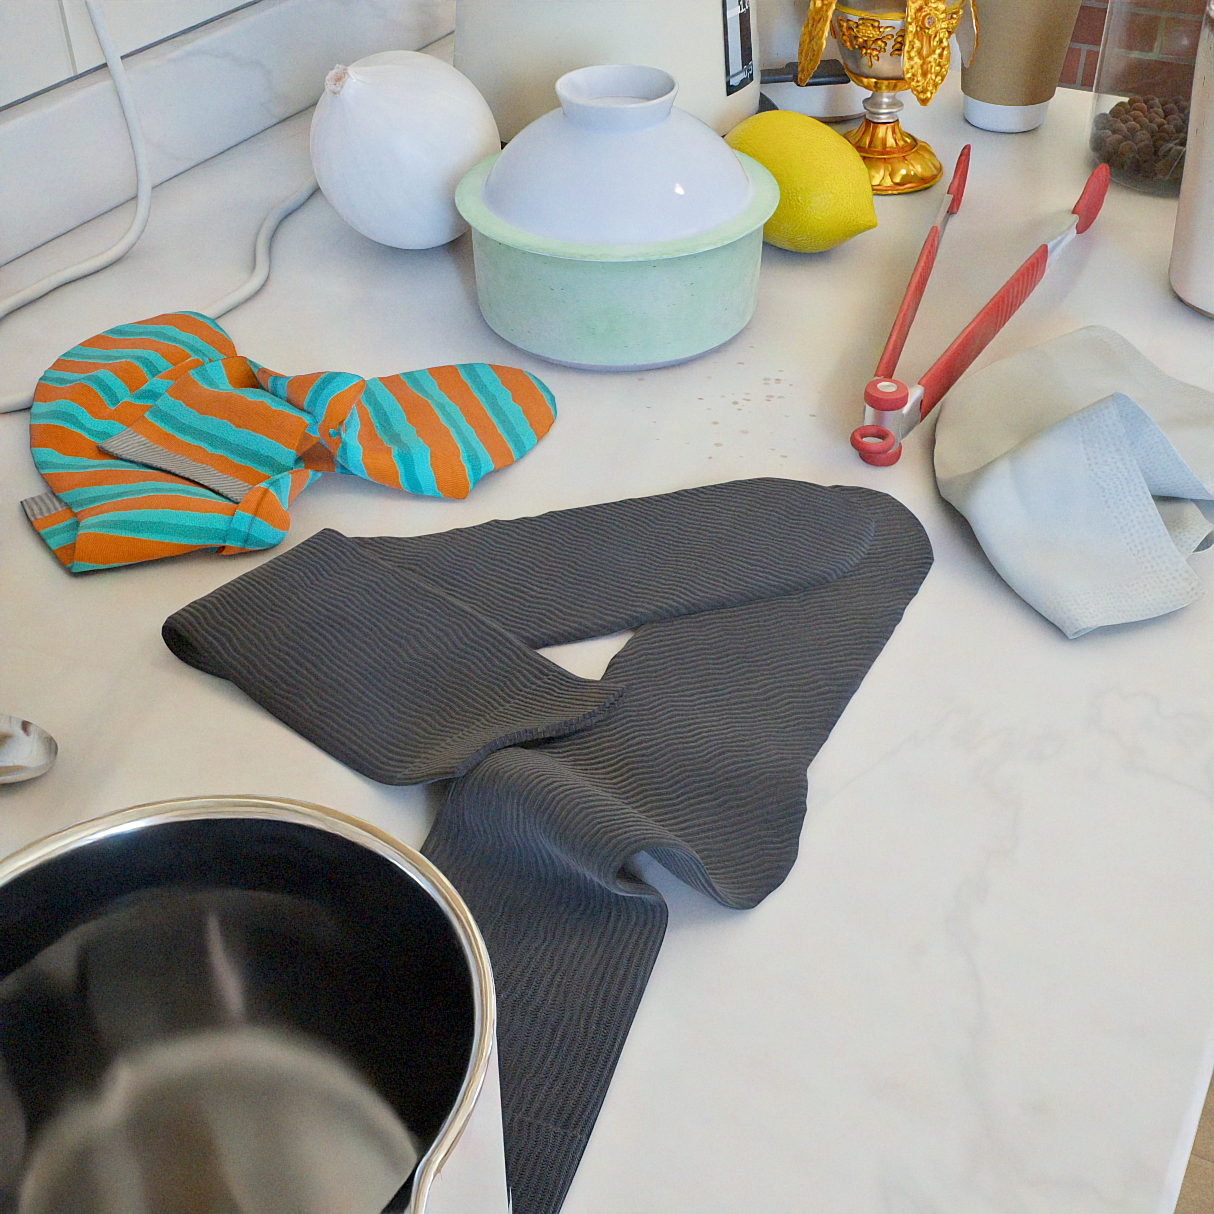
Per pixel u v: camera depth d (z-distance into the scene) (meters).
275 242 0.748
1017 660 0.495
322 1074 0.284
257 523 0.533
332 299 0.699
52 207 0.743
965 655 0.497
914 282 0.653
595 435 0.605
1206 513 0.559
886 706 0.478
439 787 0.451
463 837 0.427
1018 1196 0.347
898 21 0.736
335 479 0.582
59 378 0.627
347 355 0.658
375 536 0.552
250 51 0.833
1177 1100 0.366
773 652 0.494
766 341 0.665
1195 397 0.611
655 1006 0.389
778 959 0.400
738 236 0.616
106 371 0.618
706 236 0.614
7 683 0.490
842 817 0.440
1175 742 0.464
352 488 0.577
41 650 0.503
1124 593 0.506
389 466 0.564
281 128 0.866
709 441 0.601
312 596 0.509
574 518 0.554
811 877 0.422
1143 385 0.608
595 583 0.524
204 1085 0.284
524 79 0.736
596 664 0.495
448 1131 0.201
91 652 0.502
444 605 0.507
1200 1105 0.367
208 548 0.544
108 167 0.768
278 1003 0.273
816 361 0.651
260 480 0.571
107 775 0.456
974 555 0.540
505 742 0.436
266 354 0.659
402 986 0.253
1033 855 0.428
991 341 0.663
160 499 0.542
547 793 0.406
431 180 0.688
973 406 0.592
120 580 0.532
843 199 0.699
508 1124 0.358
